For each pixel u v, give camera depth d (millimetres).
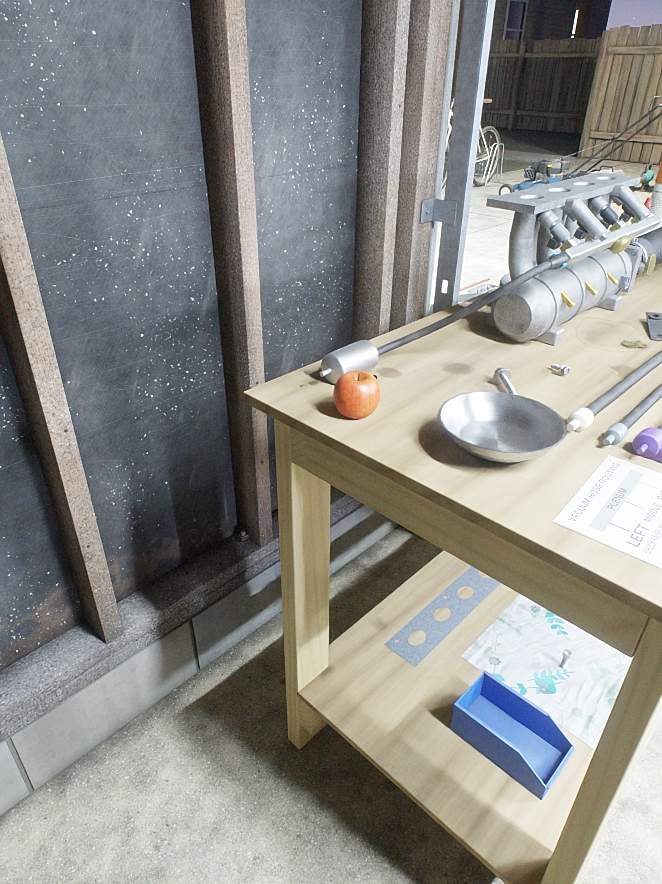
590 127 9813
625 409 857
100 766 1288
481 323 1138
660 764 1305
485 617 1388
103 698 1280
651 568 585
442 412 768
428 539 774
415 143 1352
